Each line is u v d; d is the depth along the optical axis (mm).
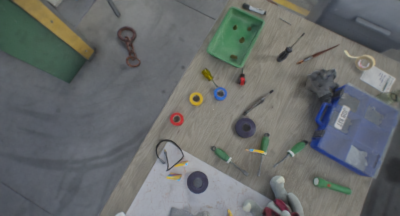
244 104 810
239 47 859
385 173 1534
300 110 808
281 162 764
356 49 868
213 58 851
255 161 764
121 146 1554
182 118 776
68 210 1453
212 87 824
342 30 967
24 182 1490
